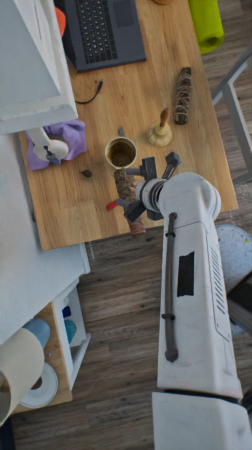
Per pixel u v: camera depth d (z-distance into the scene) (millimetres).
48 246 755
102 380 1451
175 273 282
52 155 510
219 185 761
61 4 739
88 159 768
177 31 787
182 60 782
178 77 780
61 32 469
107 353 1459
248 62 741
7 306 532
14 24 200
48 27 306
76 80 781
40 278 744
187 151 767
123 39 770
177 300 260
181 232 315
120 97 777
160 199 388
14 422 1441
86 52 768
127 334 1464
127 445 1431
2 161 663
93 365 1455
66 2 778
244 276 1218
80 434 1436
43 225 758
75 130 736
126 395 1446
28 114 306
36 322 880
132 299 1474
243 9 1563
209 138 769
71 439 1435
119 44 770
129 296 1475
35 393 912
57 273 911
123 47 769
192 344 223
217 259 311
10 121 312
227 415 187
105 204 760
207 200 343
